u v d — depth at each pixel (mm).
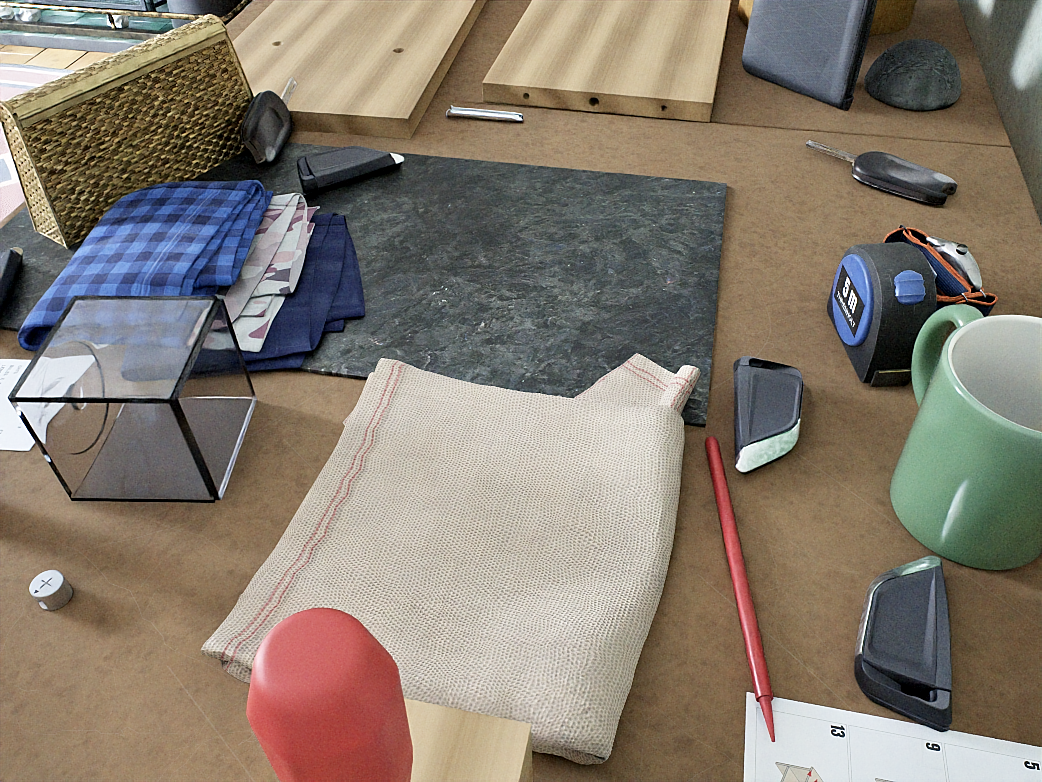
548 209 631
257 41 823
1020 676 369
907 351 478
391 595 394
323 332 537
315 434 479
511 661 356
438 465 451
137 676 377
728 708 362
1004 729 353
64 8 2608
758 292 561
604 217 622
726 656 378
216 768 348
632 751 349
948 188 636
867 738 351
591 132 719
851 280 494
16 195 2052
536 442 456
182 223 568
